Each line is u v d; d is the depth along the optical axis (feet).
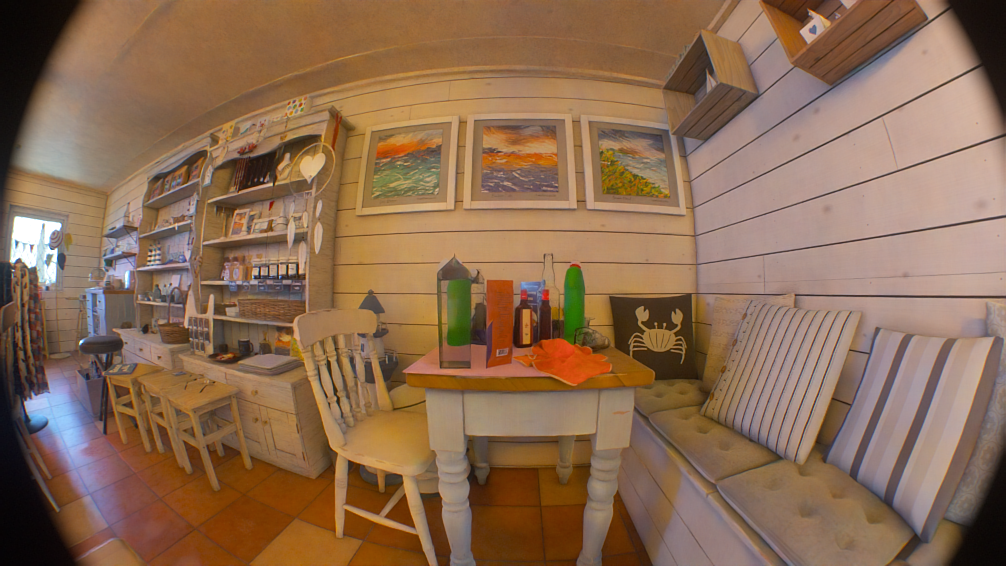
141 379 2.397
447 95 4.831
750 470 1.580
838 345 1.500
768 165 2.672
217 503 2.189
